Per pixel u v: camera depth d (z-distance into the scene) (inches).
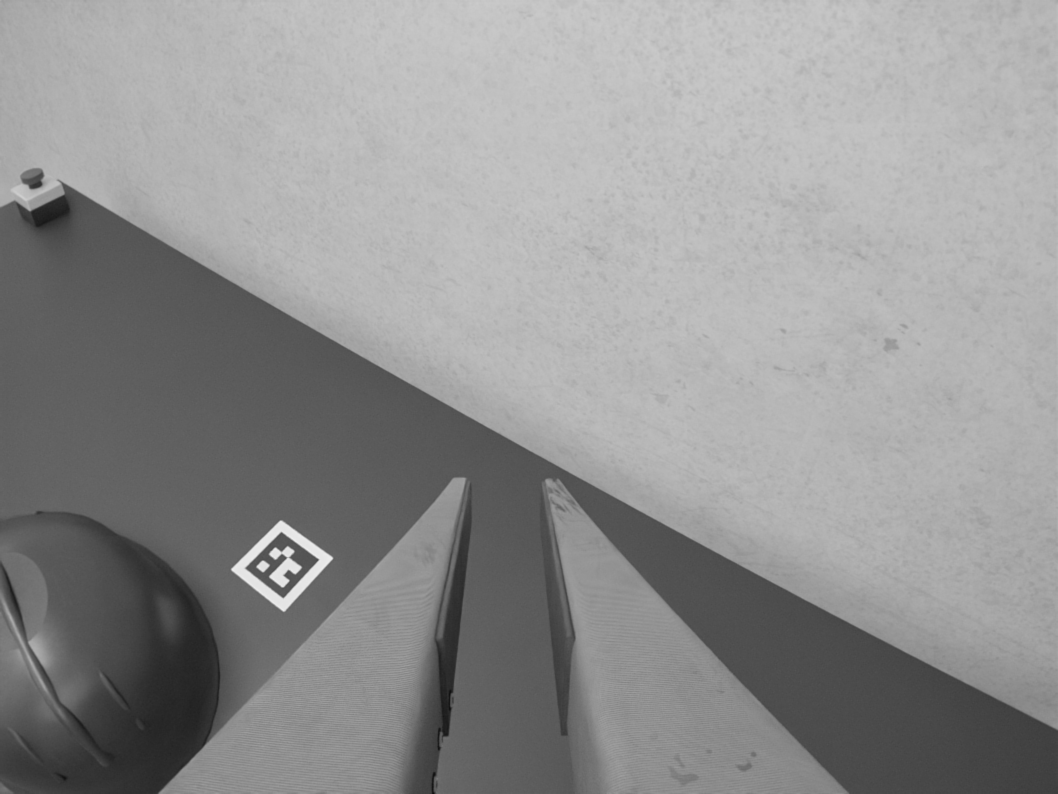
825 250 18.97
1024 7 11.78
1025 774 18.54
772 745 2.42
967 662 26.94
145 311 28.11
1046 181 13.91
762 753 2.38
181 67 28.04
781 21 15.24
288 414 25.35
